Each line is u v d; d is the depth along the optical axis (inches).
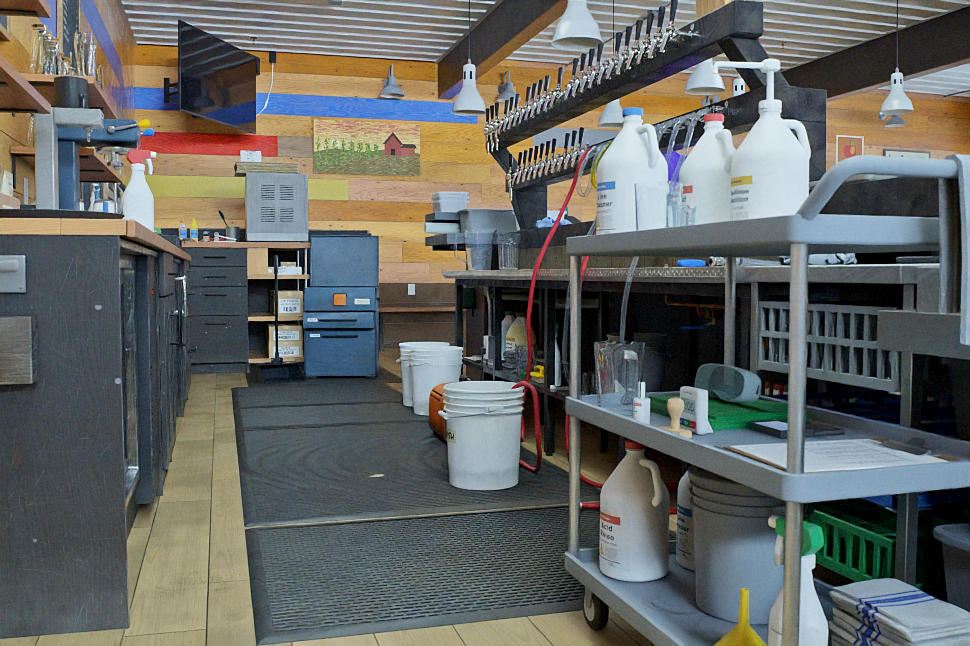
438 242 223.60
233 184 364.04
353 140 375.49
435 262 389.47
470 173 391.98
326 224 375.48
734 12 103.99
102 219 76.38
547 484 132.75
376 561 96.86
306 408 208.09
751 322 92.10
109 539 77.90
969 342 46.54
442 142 387.84
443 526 110.84
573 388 79.39
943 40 317.18
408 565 95.51
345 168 375.11
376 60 378.11
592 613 78.40
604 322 157.48
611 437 173.56
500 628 79.42
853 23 333.18
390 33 339.96
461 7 306.84
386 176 381.62
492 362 188.49
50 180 116.74
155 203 355.85
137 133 136.63
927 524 83.72
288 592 87.09
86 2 226.30
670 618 67.67
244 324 284.09
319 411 203.57
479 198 393.71
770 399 78.51
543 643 76.12
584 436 174.69
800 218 47.64
